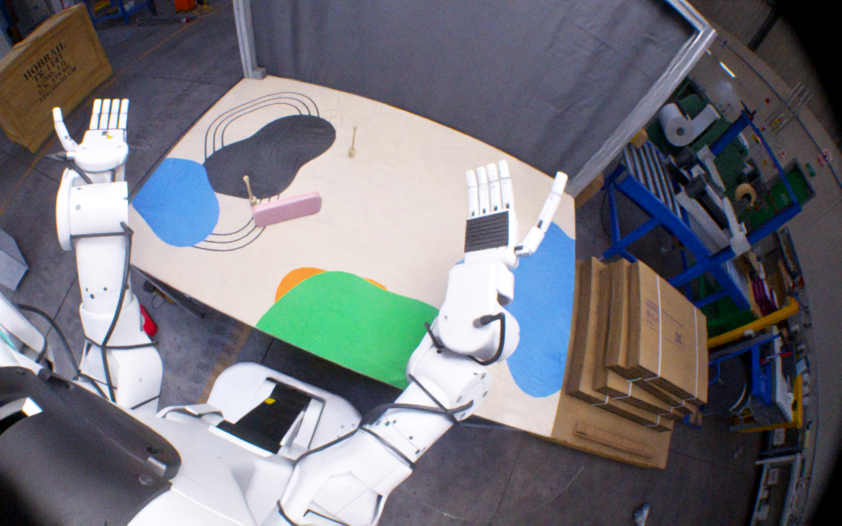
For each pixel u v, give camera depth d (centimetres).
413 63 76.3
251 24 74.3
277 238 71.6
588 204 188.1
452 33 62.5
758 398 65.7
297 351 134.0
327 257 71.0
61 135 32.1
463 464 122.2
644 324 95.7
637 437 114.9
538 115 73.4
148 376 36.8
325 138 84.4
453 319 36.7
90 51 163.7
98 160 28.1
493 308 33.2
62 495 5.8
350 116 89.0
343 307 67.3
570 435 114.6
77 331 122.9
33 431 7.0
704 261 103.9
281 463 36.1
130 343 34.8
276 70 92.2
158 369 38.9
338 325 65.8
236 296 65.8
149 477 9.2
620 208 194.2
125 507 7.1
